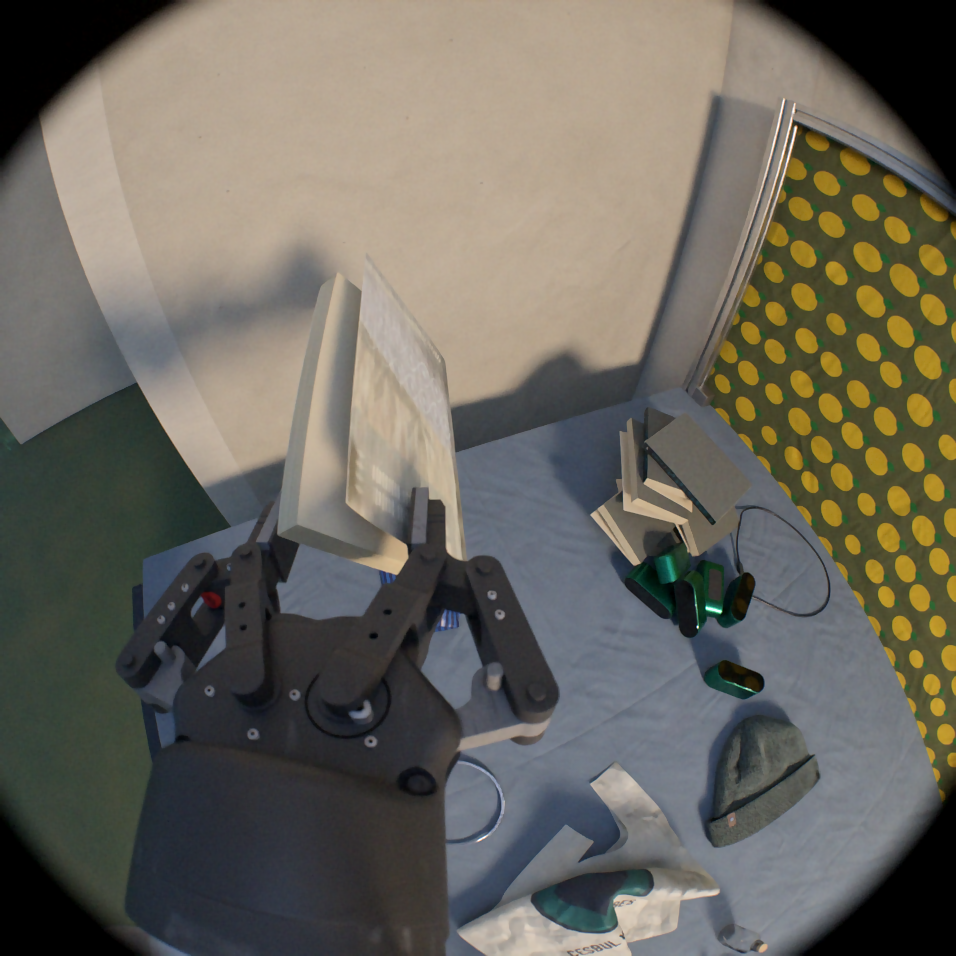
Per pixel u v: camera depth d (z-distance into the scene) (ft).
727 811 1.314
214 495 3.000
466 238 2.261
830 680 1.700
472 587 0.426
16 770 2.367
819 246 1.583
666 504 1.973
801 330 1.987
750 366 2.516
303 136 1.419
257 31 0.841
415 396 0.737
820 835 1.129
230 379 2.340
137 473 5.634
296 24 0.889
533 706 0.315
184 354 2.047
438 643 1.938
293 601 2.025
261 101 1.170
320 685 0.300
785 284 1.956
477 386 3.309
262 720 0.292
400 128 1.570
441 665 1.874
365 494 0.492
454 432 3.631
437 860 0.210
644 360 3.855
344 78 1.236
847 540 2.048
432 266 2.339
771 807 1.251
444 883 0.205
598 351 3.513
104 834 2.389
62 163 0.813
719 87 1.596
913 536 1.504
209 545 2.183
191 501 5.358
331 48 1.071
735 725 1.636
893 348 1.380
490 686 0.351
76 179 0.934
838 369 1.818
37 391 5.586
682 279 3.012
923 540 1.428
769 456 2.603
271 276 1.965
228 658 0.310
